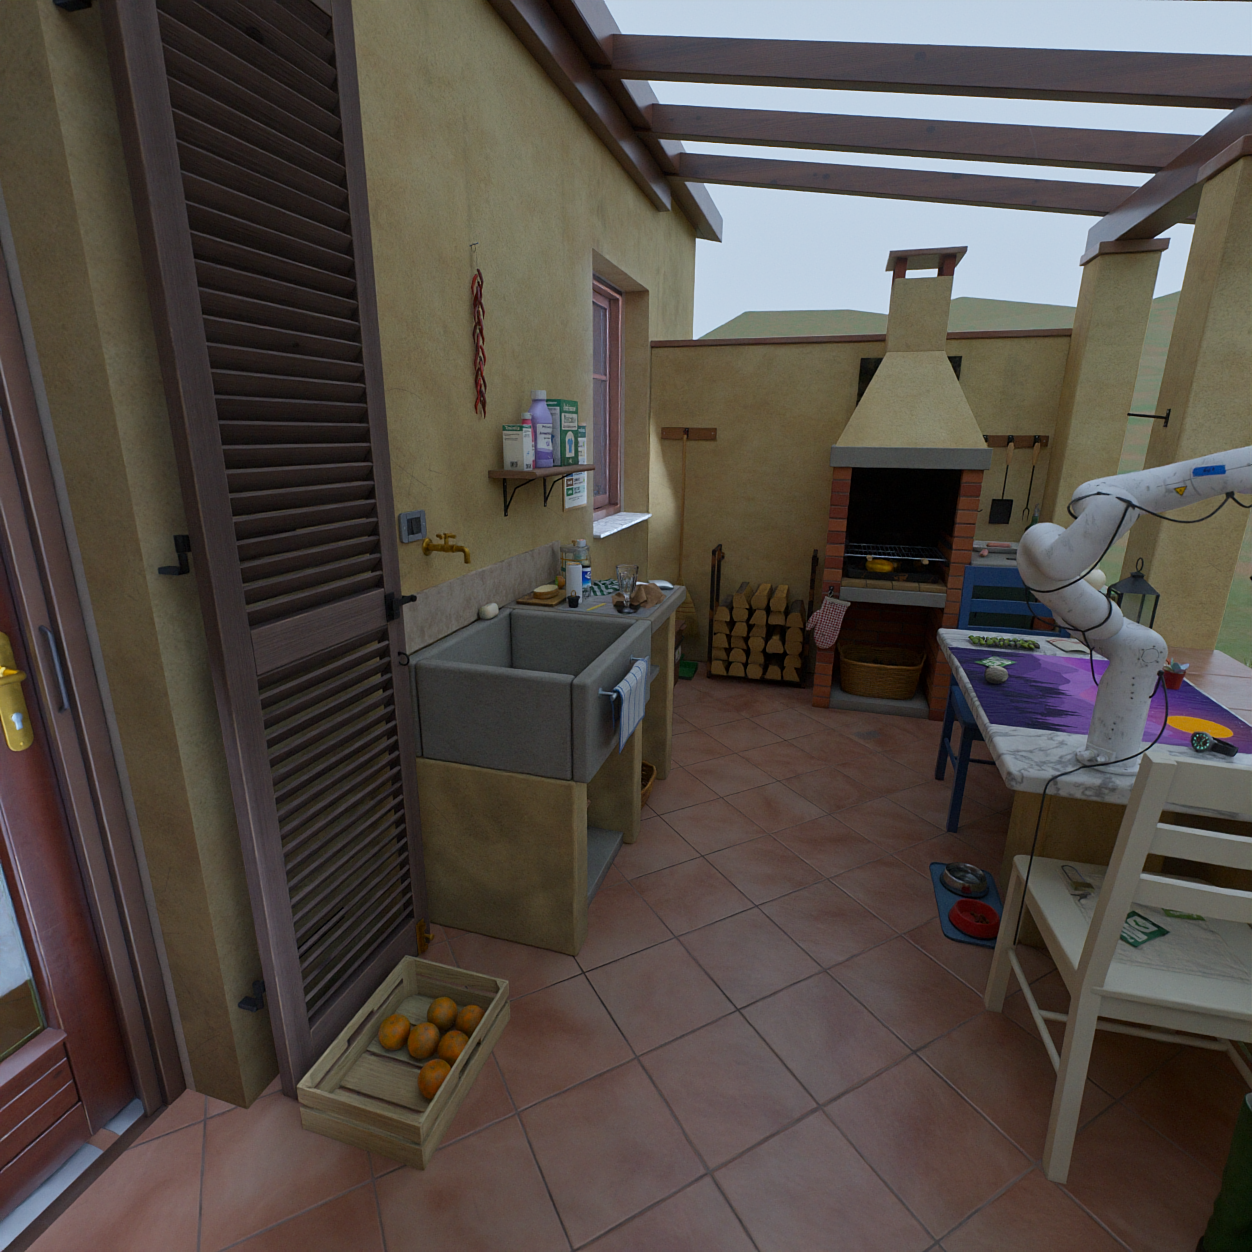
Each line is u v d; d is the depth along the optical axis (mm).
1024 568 1455
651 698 2907
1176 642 2444
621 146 3114
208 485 1185
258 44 1197
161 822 1356
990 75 2352
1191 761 1122
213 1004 1464
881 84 2458
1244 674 2163
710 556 4346
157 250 1064
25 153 1036
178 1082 1550
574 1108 1540
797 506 4112
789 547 4190
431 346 1950
